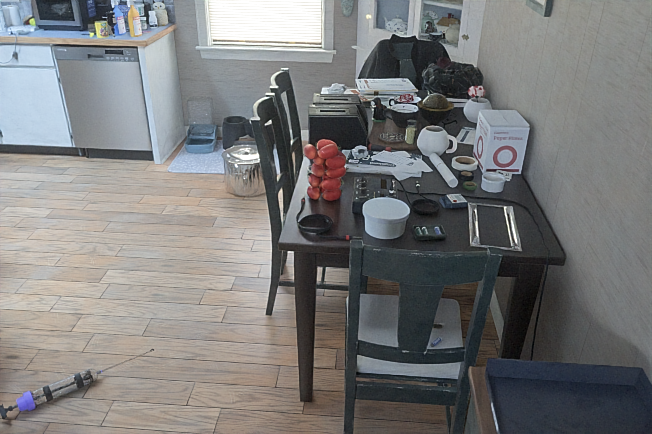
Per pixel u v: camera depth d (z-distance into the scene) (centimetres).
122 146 421.1
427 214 198.5
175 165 422.5
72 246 322.4
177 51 447.2
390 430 211.7
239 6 428.3
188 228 342.1
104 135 417.9
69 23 397.8
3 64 398.1
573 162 179.4
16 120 418.3
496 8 303.6
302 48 440.2
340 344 253.1
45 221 347.3
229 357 244.8
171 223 347.2
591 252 161.8
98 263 307.5
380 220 180.0
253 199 377.1
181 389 228.3
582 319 165.9
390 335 187.9
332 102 258.1
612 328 146.0
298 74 448.4
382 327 191.5
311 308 199.0
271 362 242.5
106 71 394.1
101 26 381.4
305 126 469.0
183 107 469.4
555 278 190.6
